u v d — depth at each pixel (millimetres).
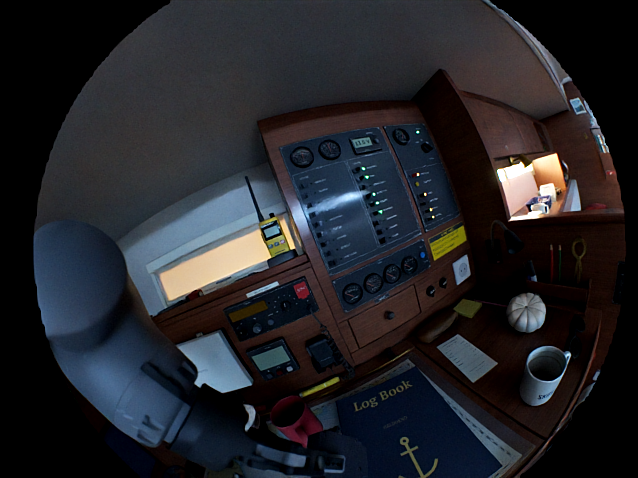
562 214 205
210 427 74
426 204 479
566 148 714
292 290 386
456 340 374
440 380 291
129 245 482
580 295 154
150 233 510
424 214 478
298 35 176
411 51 253
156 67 104
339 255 425
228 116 315
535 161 859
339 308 432
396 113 457
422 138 476
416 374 320
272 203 619
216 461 57
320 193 411
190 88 189
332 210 418
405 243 468
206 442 63
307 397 385
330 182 415
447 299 514
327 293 424
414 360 384
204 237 518
